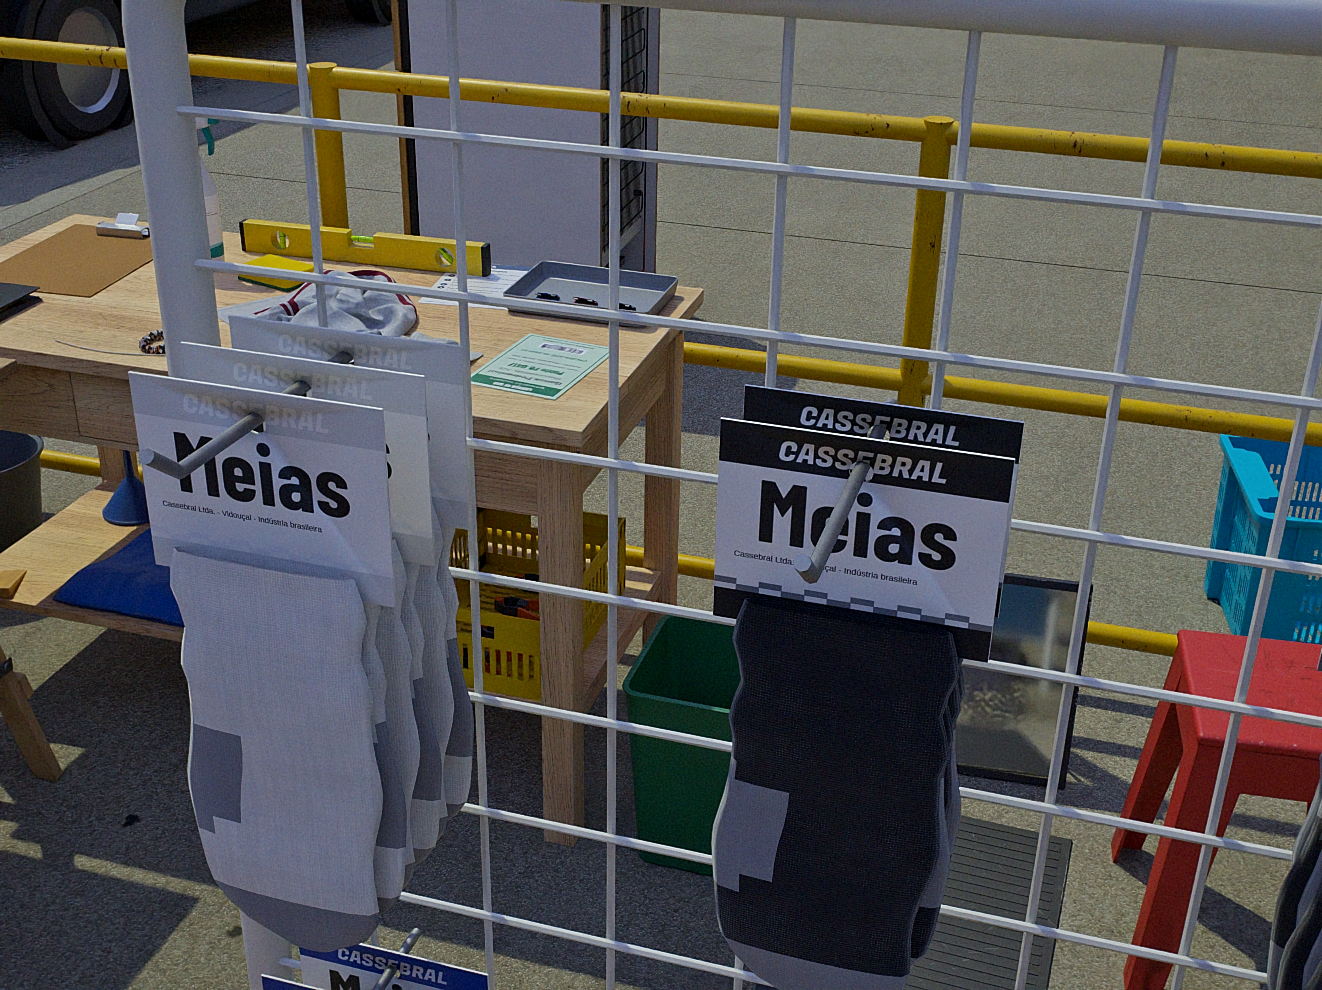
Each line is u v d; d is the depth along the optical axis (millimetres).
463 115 3975
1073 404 2602
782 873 573
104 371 2259
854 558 519
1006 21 484
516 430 2099
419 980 715
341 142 2812
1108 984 2184
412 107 4016
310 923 611
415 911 2288
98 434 2347
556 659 2275
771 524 523
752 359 2738
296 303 2379
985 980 2178
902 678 523
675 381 2593
